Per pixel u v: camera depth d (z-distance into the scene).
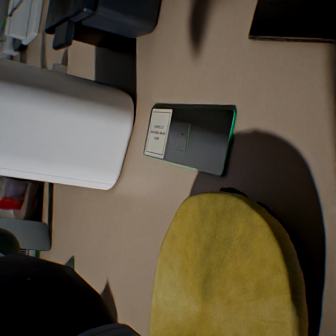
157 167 0.238
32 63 0.582
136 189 0.256
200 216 0.169
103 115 0.262
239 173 0.177
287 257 0.131
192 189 0.205
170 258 0.182
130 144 0.273
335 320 0.129
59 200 0.386
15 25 0.593
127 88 0.290
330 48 0.145
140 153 0.259
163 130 0.235
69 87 0.257
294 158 0.152
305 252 0.142
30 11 0.601
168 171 0.227
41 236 0.393
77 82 0.265
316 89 0.148
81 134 0.260
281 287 0.128
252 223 0.143
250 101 0.177
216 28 0.207
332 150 0.139
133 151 0.267
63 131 0.256
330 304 0.131
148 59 0.268
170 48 0.245
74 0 0.261
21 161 0.253
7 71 0.244
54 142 0.256
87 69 0.371
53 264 0.050
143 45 0.277
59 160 0.260
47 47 0.517
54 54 0.481
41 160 0.257
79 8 0.249
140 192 0.251
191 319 0.164
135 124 0.271
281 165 0.157
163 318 0.180
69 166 0.264
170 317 0.176
